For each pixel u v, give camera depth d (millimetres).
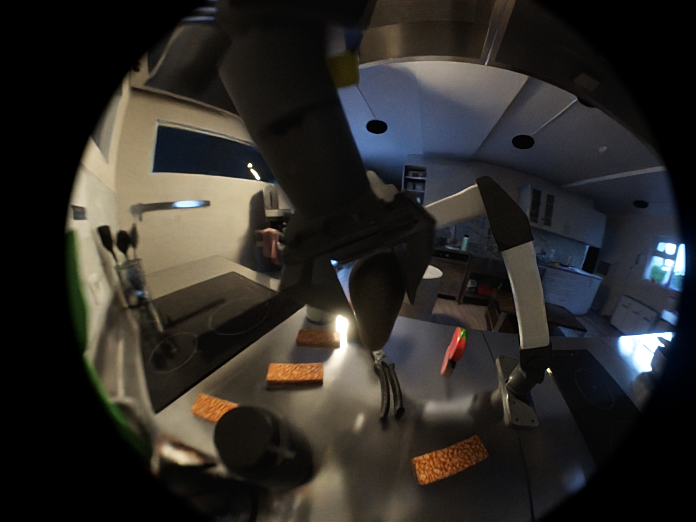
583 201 1380
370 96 1051
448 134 1480
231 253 1058
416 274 103
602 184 716
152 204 367
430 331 427
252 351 274
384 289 131
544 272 1575
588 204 1331
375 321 135
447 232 2295
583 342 242
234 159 2210
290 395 203
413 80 781
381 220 76
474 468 83
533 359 160
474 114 972
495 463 79
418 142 1952
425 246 86
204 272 597
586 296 1323
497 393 204
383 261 137
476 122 1082
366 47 379
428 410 199
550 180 1609
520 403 159
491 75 471
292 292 93
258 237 1321
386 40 339
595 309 1461
